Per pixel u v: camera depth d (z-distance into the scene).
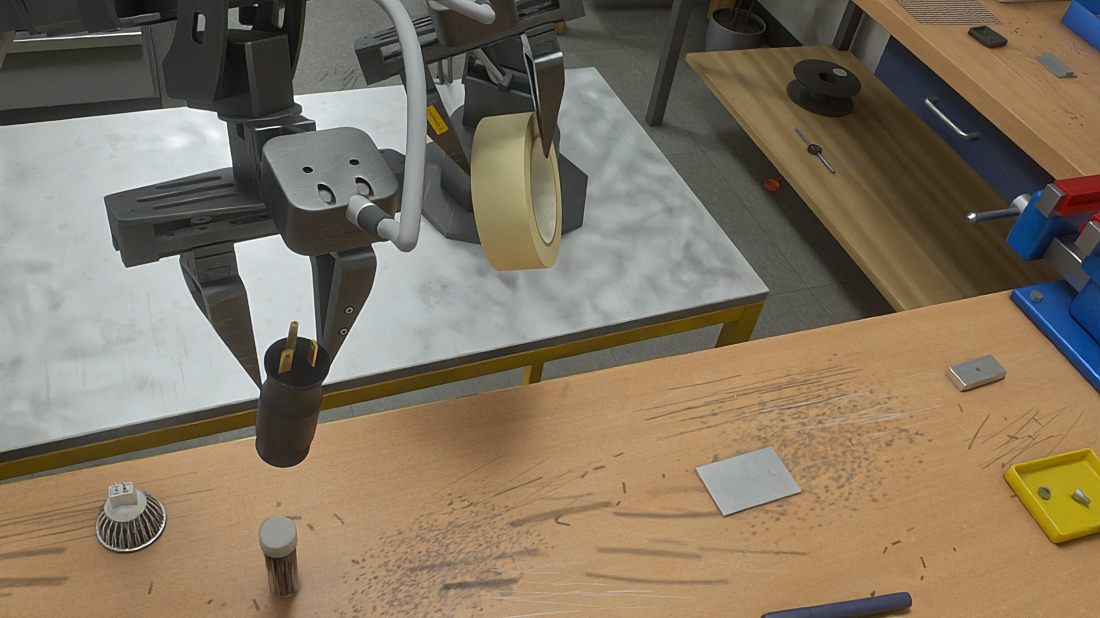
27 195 0.949
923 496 0.810
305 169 0.371
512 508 0.743
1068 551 0.789
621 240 1.031
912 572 0.752
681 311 0.968
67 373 0.797
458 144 0.629
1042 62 1.707
